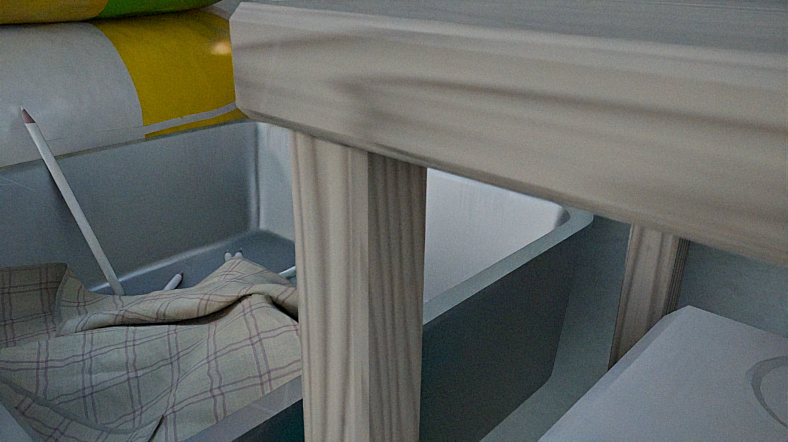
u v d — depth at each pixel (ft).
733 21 0.442
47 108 2.133
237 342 1.333
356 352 0.606
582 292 1.628
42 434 1.286
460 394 1.211
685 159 0.320
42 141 1.699
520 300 1.278
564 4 0.571
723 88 0.300
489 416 1.350
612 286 1.572
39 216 1.741
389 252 0.590
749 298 1.370
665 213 0.335
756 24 0.424
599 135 0.347
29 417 1.301
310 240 0.602
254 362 1.294
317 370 0.655
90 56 2.245
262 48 0.519
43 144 1.700
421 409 1.115
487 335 1.216
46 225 1.760
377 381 0.630
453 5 0.542
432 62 0.409
